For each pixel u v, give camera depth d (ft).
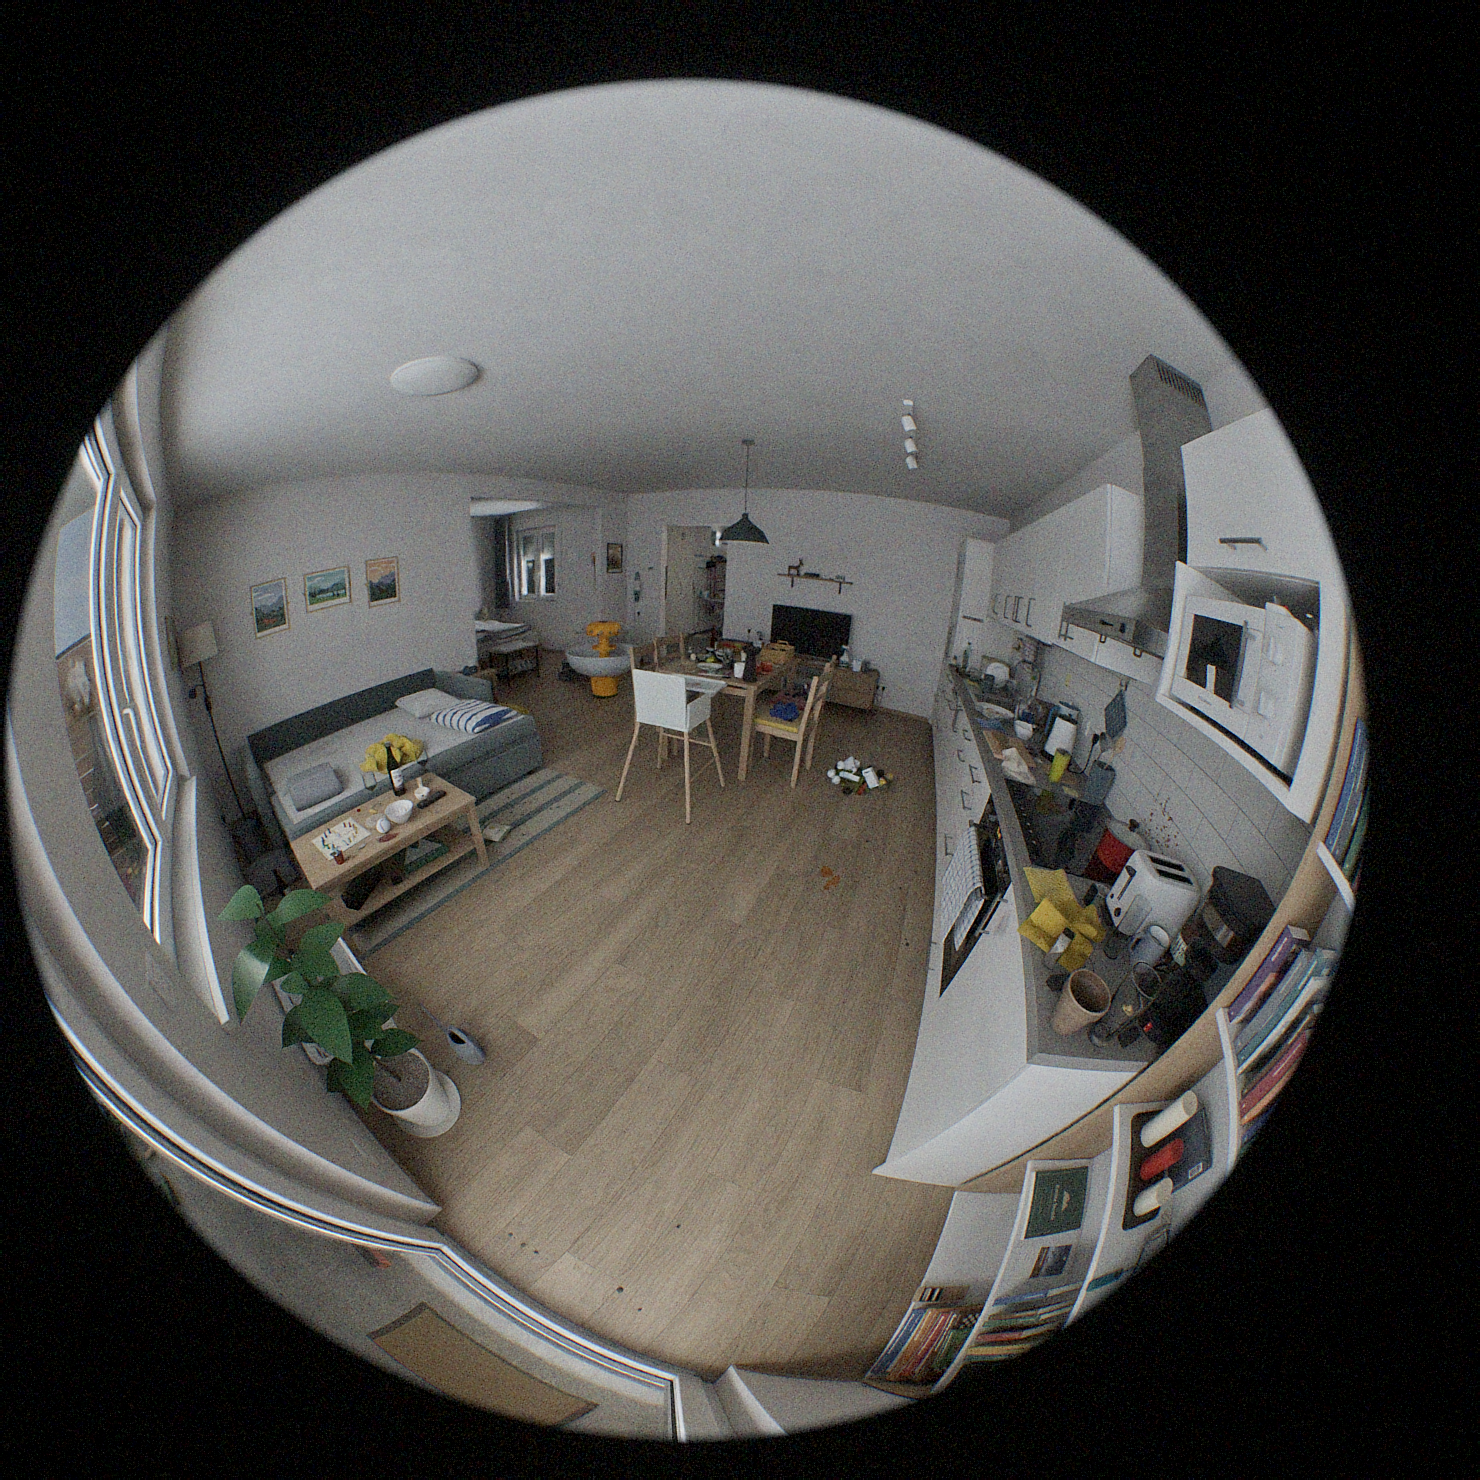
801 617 15.867
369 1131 2.459
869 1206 2.352
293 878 5.782
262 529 5.749
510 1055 4.053
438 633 11.959
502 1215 2.184
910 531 13.056
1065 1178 1.142
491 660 17.496
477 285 2.023
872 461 8.939
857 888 7.082
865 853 8.004
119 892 0.599
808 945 5.942
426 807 6.180
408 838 5.504
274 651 7.241
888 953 5.691
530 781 10.123
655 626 19.989
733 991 5.211
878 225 1.091
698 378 5.288
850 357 3.857
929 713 15.306
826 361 4.139
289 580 7.032
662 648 20.602
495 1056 3.998
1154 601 1.886
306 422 3.573
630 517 18.326
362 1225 0.907
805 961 5.663
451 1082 3.484
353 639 9.369
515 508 19.674
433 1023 4.214
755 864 7.710
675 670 10.401
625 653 17.053
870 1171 2.752
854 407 5.685
